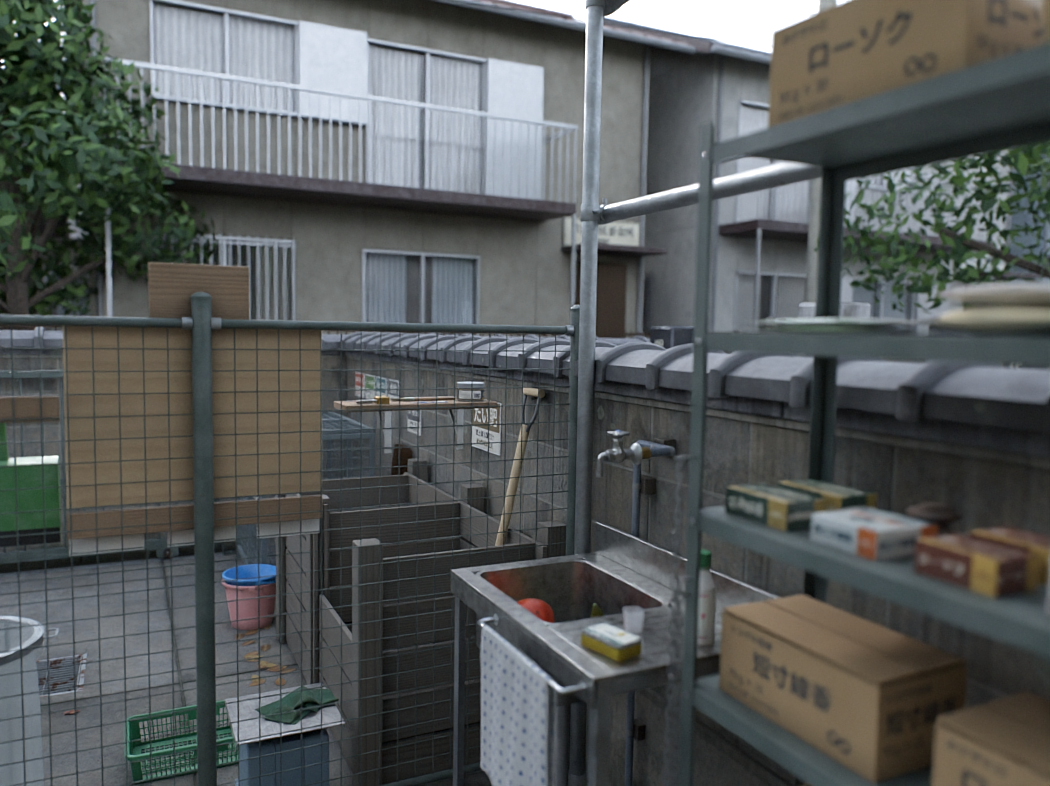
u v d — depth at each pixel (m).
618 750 2.457
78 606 4.132
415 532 3.229
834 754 1.229
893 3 1.103
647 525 2.320
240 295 2.131
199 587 2.099
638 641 1.602
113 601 4.215
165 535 5.032
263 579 3.826
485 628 1.826
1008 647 1.370
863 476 1.634
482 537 3.103
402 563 2.502
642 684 1.558
